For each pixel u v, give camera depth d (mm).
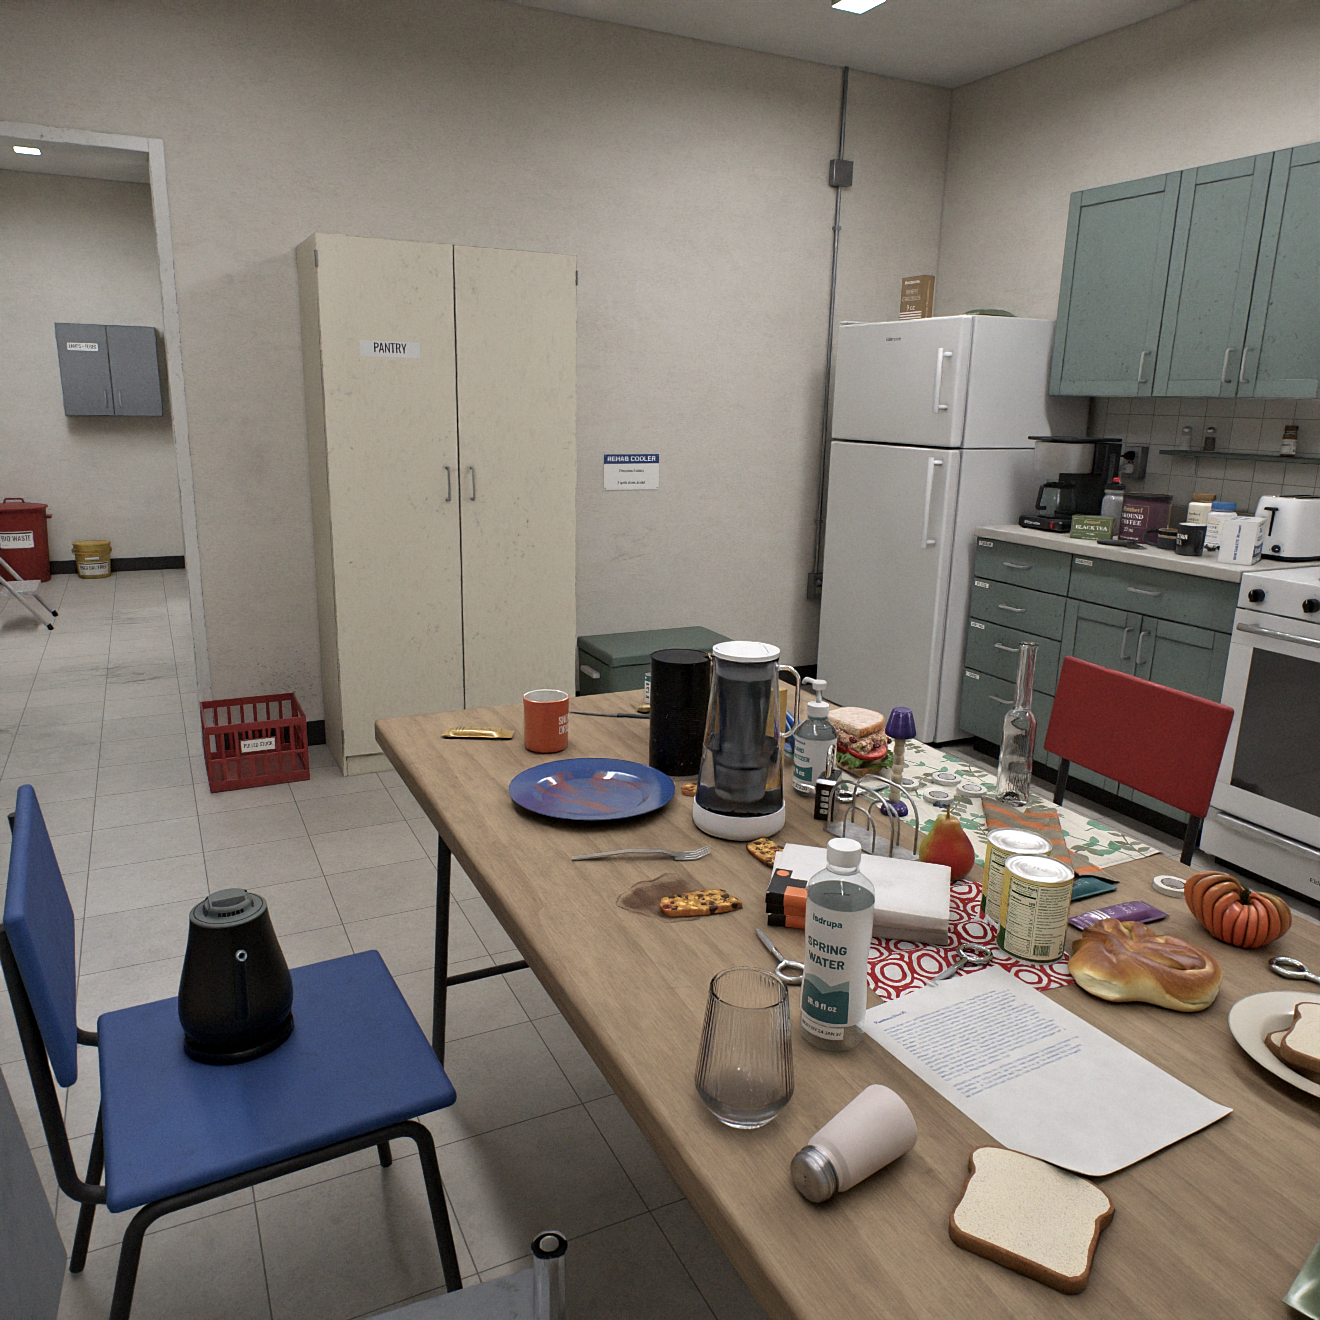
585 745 1848
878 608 4271
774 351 4551
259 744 3570
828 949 966
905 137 4596
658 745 1690
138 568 7764
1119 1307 719
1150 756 2038
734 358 4471
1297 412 3391
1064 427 4035
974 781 1712
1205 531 3198
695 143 4170
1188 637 3138
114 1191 1188
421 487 3582
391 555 3590
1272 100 3376
